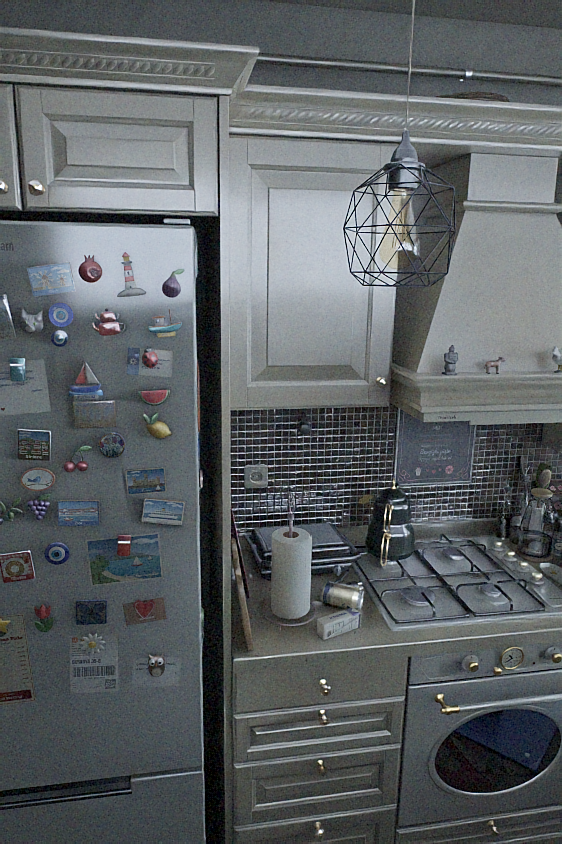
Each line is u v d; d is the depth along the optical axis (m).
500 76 1.812
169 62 1.155
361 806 1.683
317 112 1.446
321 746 1.610
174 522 1.212
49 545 1.178
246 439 1.990
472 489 2.180
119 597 1.237
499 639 1.596
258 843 1.661
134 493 1.189
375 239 1.570
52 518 1.174
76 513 1.173
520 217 1.690
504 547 2.080
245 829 1.634
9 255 1.050
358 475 2.090
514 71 1.863
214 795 2.140
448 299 1.621
